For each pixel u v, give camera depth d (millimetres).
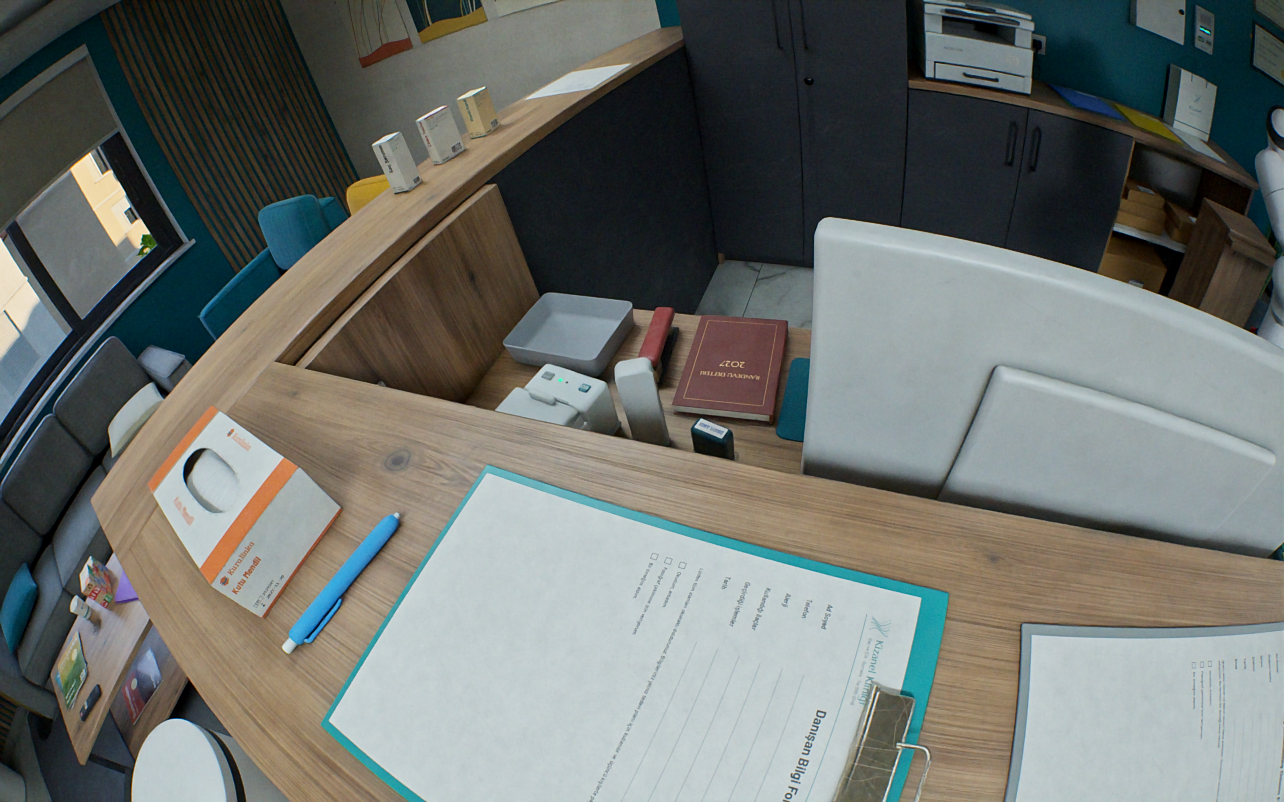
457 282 841
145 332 2183
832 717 212
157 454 524
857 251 279
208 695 281
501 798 217
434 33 2254
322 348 626
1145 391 216
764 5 1334
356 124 2977
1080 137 1104
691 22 1482
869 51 1307
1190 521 227
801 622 250
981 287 249
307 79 2701
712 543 295
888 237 267
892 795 177
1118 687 161
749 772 205
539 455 375
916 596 241
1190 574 177
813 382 379
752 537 295
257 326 677
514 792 218
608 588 290
